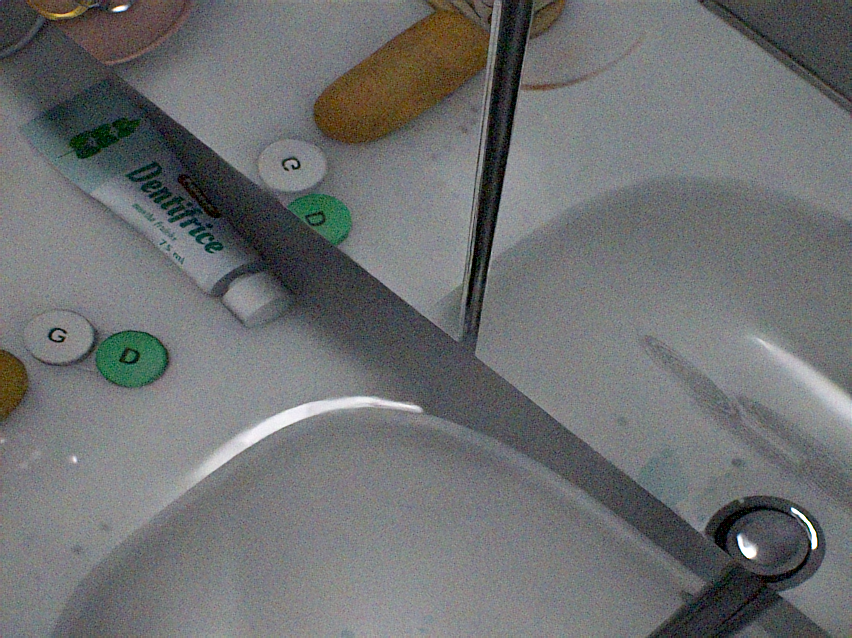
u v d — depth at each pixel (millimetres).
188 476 973
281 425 979
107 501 970
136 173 992
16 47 1019
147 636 1053
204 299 993
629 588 1055
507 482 1035
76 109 1013
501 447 979
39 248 999
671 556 966
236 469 983
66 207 1004
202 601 1068
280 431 980
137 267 997
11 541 965
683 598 995
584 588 1076
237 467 982
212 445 976
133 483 972
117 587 998
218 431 978
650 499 971
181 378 984
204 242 966
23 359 986
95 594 977
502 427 979
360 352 987
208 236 968
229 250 965
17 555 963
